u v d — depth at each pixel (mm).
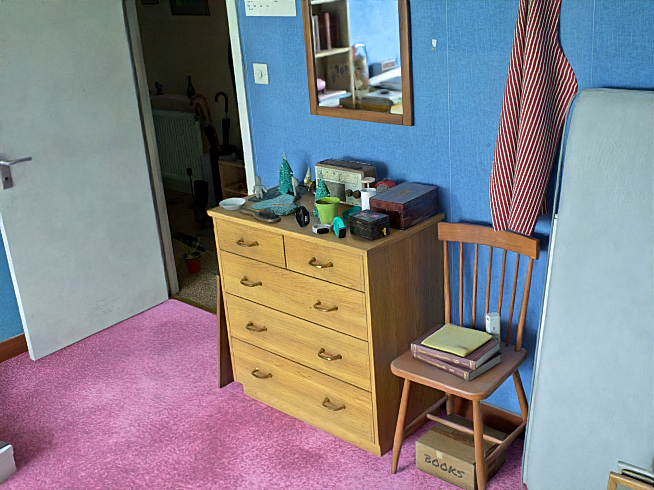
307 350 3143
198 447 3249
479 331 2842
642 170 2344
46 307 4030
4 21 3612
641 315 2398
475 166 2897
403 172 3134
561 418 2617
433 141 2990
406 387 2861
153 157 4393
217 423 3398
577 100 2490
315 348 3106
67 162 3973
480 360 2709
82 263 4141
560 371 2599
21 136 3769
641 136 2336
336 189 3192
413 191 2973
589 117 2439
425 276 3040
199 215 5826
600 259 2462
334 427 3228
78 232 4090
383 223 2815
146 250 4431
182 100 6072
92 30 3945
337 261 2868
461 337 2818
